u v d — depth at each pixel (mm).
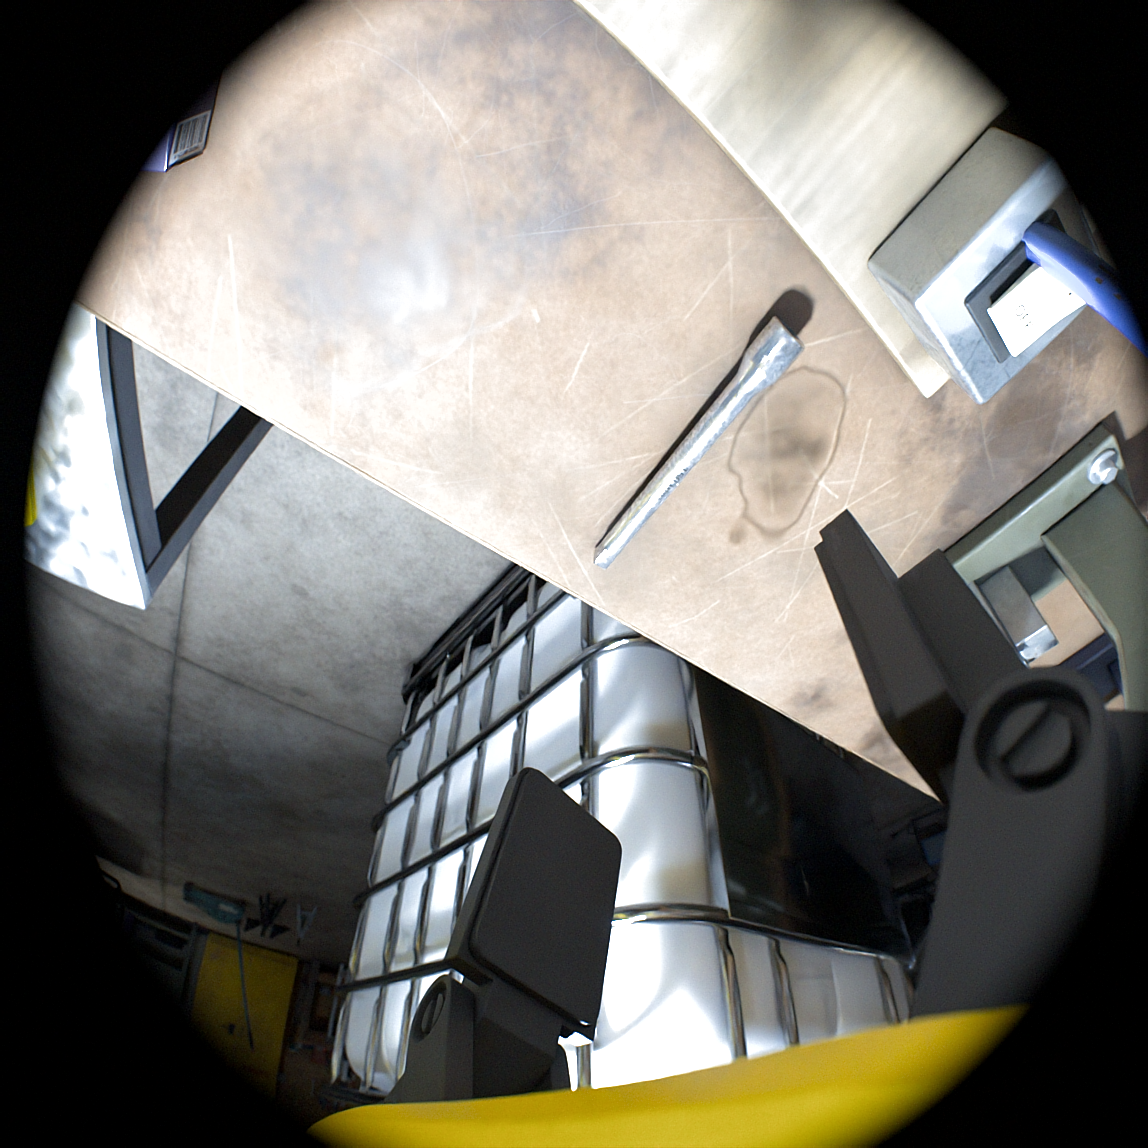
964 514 292
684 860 737
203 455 605
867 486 279
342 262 201
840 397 245
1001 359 166
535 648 1221
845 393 244
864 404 247
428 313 216
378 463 264
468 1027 75
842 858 1010
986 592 305
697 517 291
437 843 1143
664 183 187
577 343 227
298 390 236
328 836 2946
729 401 230
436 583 1605
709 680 974
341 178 181
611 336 225
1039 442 260
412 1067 71
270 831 2933
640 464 268
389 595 1635
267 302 209
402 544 1500
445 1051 68
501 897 89
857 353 231
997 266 149
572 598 1190
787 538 302
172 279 198
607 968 656
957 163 162
